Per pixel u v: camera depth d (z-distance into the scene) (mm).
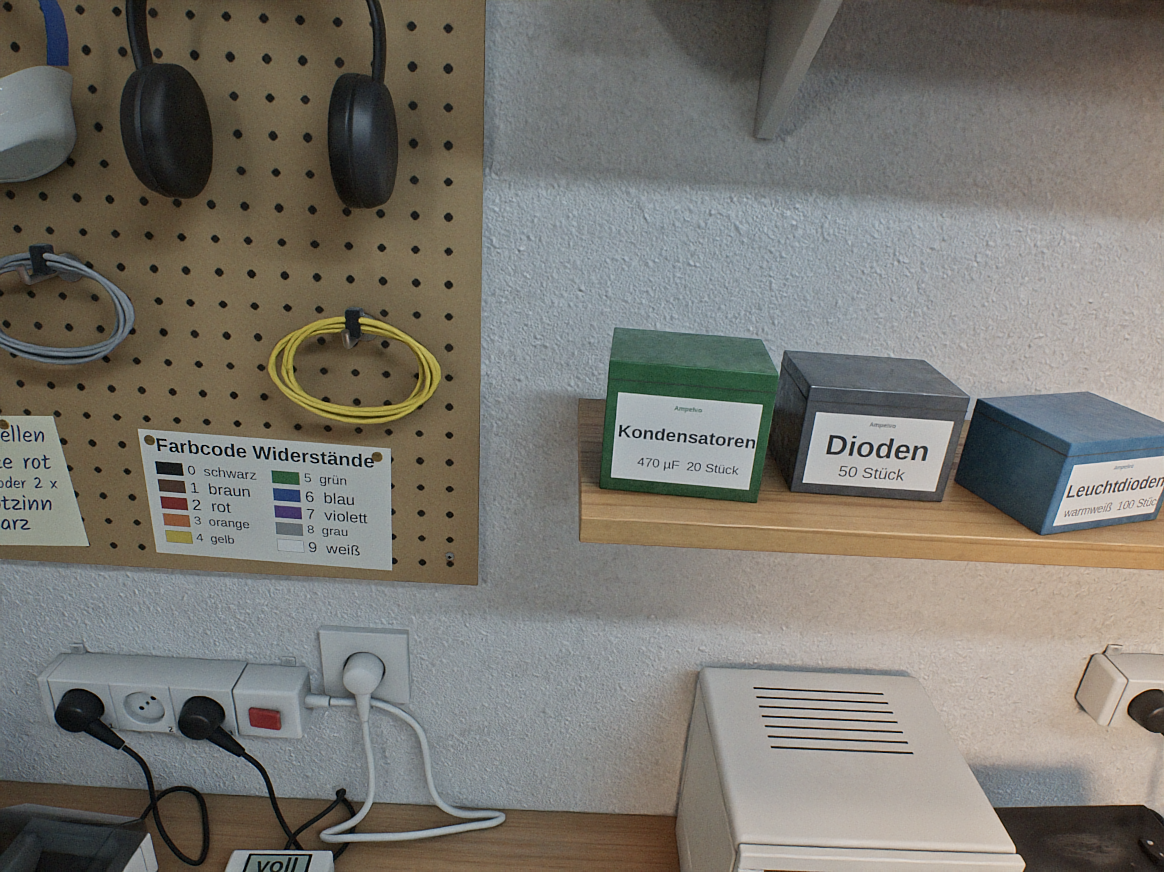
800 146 559
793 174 567
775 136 556
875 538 456
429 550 673
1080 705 767
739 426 460
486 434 651
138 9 460
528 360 625
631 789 814
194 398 617
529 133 556
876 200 574
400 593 715
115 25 510
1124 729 780
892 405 470
